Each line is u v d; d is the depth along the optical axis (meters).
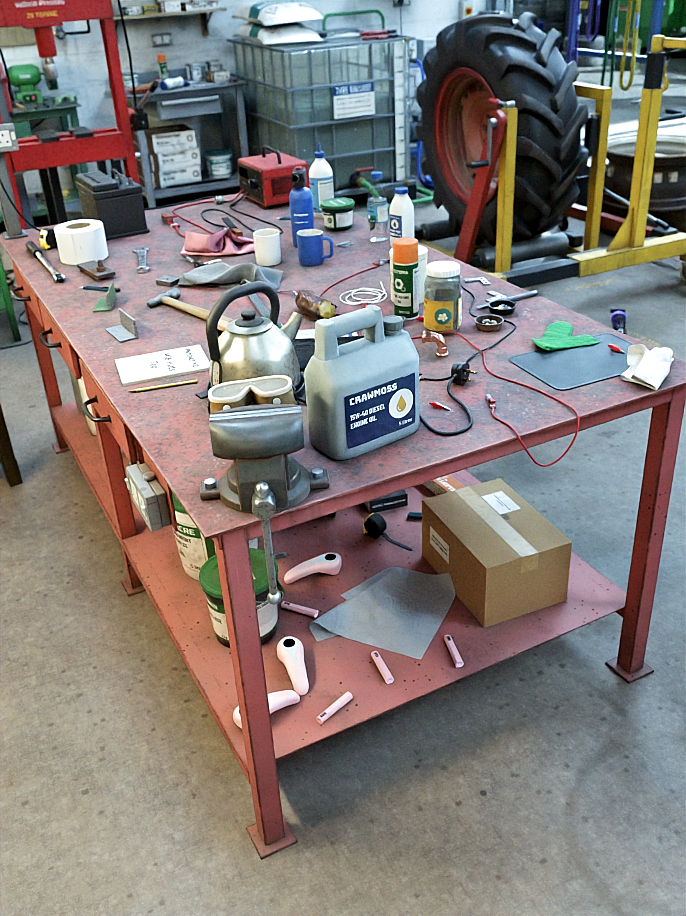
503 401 1.886
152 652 2.562
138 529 2.755
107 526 3.139
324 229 3.086
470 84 5.198
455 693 2.362
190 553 2.462
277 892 1.892
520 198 4.876
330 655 2.224
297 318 1.962
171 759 2.219
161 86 6.372
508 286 2.495
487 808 2.047
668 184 5.439
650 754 2.156
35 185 6.809
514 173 4.581
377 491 1.684
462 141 5.500
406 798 2.082
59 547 3.043
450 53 5.018
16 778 2.192
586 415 1.819
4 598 2.815
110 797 2.128
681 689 2.333
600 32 14.394
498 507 2.416
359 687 2.123
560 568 2.292
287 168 3.318
